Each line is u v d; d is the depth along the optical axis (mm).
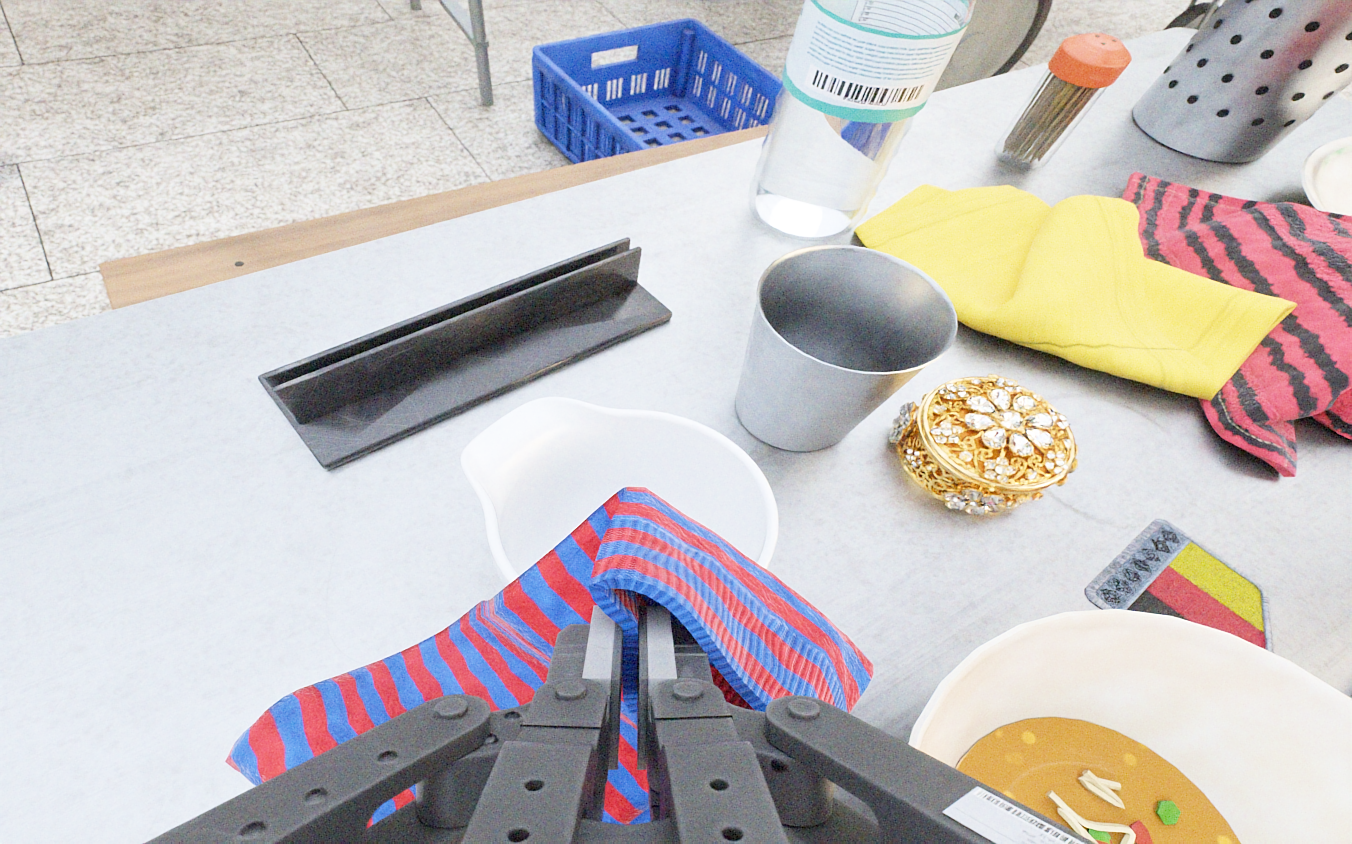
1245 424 328
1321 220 381
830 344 318
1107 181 459
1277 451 325
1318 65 420
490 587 265
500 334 320
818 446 308
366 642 249
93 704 230
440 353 306
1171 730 232
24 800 214
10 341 307
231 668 240
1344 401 331
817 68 303
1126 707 234
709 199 409
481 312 299
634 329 339
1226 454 336
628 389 324
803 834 114
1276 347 342
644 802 211
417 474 289
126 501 270
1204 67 452
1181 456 333
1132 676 228
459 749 111
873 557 287
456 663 235
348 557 266
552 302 323
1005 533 300
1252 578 299
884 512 300
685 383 329
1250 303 350
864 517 298
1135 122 506
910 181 438
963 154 461
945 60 301
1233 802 226
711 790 92
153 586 253
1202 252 390
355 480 285
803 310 301
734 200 410
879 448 319
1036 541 299
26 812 213
